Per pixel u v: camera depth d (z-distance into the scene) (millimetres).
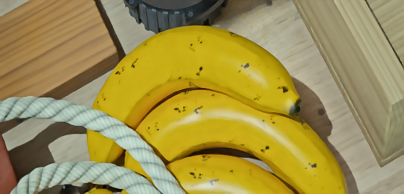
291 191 662
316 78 750
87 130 696
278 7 778
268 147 661
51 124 743
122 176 664
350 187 710
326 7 711
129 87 679
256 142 663
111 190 718
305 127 665
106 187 707
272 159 662
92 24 760
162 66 669
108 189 718
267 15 776
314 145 659
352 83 712
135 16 773
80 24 761
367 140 722
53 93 742
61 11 767
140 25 777
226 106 668
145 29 775
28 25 763
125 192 691
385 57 671
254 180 653
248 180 653
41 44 755
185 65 661
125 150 710
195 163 665
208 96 673
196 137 674
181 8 752
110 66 757
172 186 650
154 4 772
